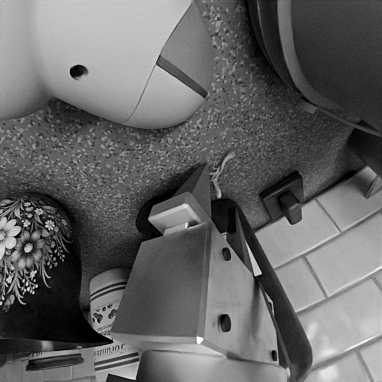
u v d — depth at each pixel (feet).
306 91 0.398
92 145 0.498
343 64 0.244
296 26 0.278
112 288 0.994
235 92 0.498
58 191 0.574
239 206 0.896
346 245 0.929
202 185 0.439
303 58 0.320
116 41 0.179
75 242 0.532
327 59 0.267
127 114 0.268
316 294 0.906
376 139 0.669
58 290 0.407
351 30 0.198
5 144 0.416
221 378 0.192
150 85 0.232
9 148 0.426
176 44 0.213
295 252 1.046
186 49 0.225
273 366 0.216
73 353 1.047
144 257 0.317
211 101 0.500
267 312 0.384
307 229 1.065
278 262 1.068
